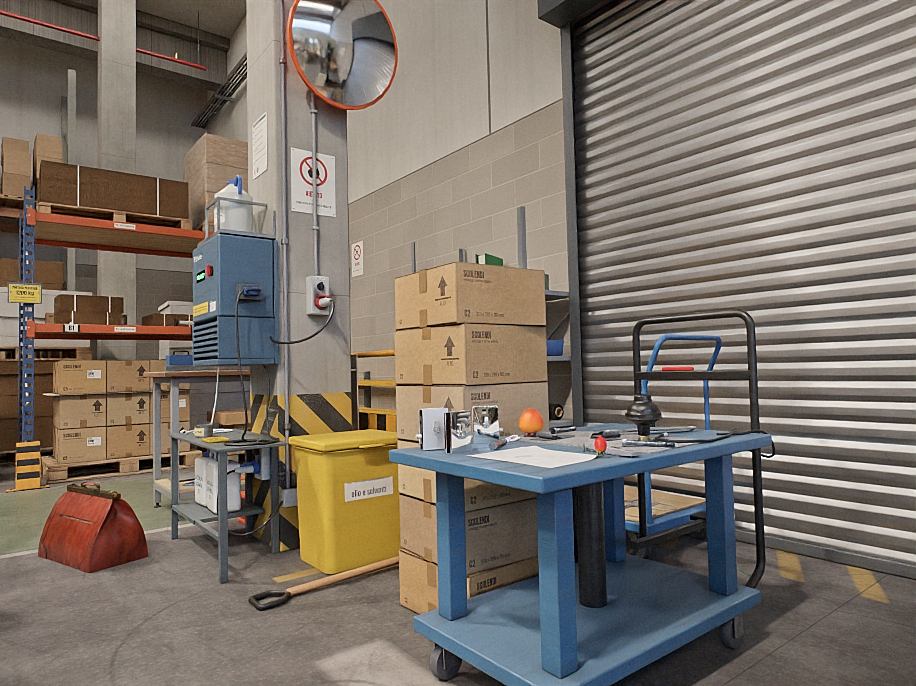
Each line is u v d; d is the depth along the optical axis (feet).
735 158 9.672
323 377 9.914
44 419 20.248
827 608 6.756
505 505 6.552
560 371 12.824
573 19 12.594
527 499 6.751
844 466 8.267
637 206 11.111
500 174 14.387
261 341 9.222
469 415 5.291
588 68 12.199
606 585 6.118
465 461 4.719
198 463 10.195
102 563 8.720
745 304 9.455
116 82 25.807
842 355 8.330
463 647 4.878
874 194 8.124
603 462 4.509
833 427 8.413
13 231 28.370
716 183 9.909
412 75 17.459
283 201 9.568
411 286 7.033
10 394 19.668
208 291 9.258
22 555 9.533
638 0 11.241
